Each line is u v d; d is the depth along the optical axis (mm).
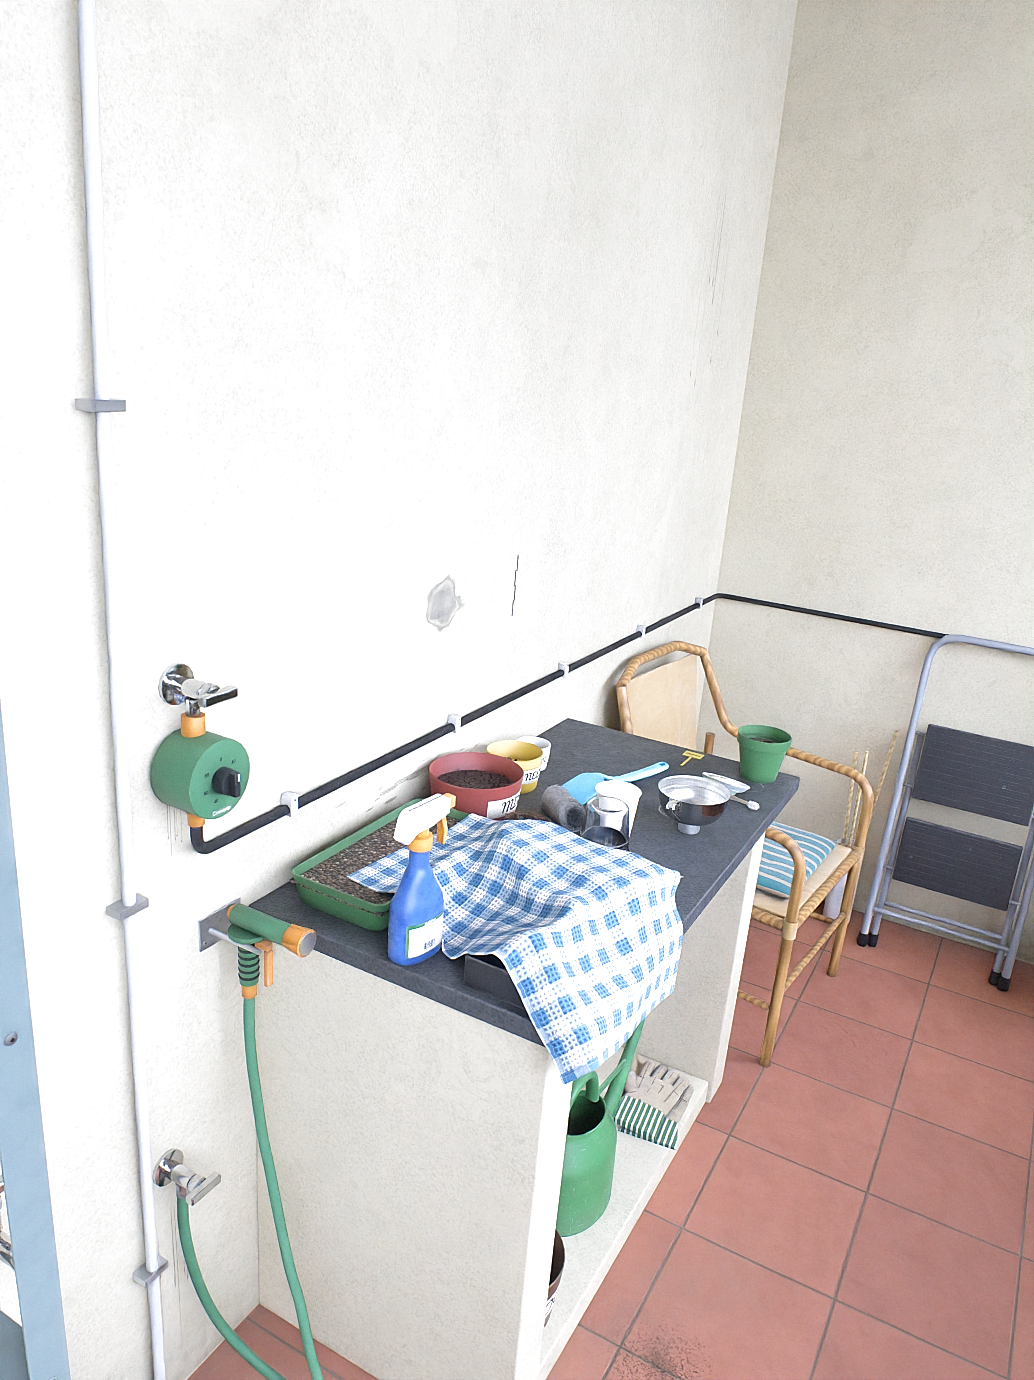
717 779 1942
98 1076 1275
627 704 2454
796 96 2712
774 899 2416
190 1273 1478
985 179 2548
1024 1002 2780
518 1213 1363
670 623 2846
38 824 1111
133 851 1245
